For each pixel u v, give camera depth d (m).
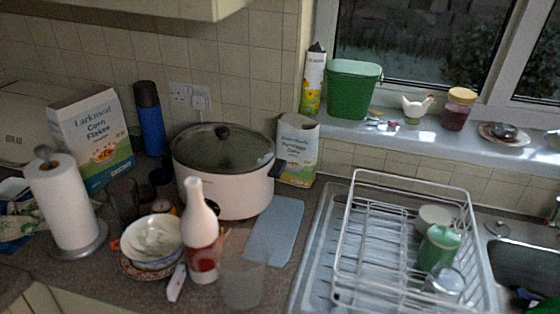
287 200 1.086
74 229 0.864
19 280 0.835
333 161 1.180
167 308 0.790
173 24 1.070
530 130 1.144
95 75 1.262
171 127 1.296
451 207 1.093
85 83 1.295
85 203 0.867
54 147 1.090
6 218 0.934
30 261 0.878
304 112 1.140
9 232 0.929
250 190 0.948
